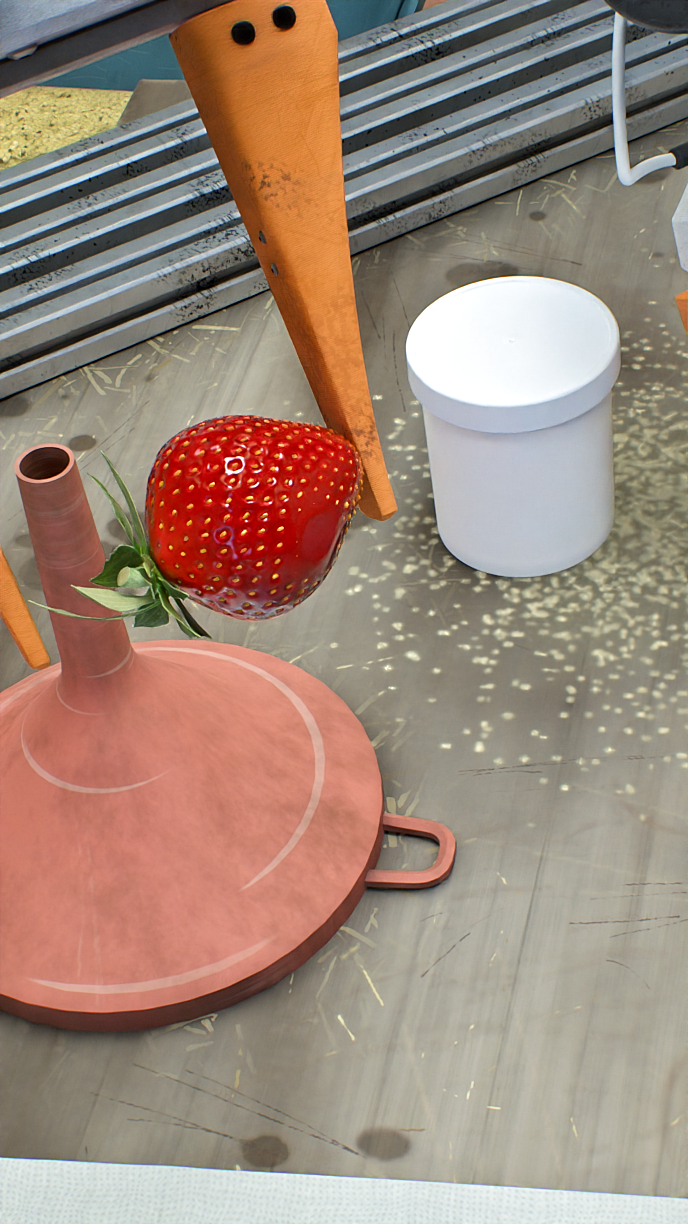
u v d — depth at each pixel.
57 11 0.402
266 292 0.954
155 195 0.962
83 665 0.674
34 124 1.817
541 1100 0.651
